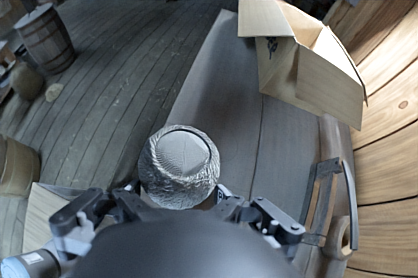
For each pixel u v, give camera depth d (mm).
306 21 349
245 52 415
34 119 1043
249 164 276
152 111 1236
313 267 194
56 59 1109
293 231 61
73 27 1682
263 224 88
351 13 347
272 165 281
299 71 203
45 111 1096
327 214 181
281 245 59
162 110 1251
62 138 1031
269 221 82
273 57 297
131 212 70
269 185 264
